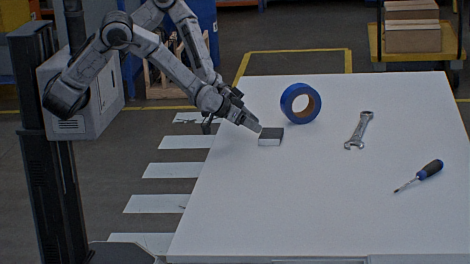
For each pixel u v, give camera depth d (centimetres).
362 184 224.4
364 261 90.5
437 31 522.1
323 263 91.5
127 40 227.8
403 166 233.6
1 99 571.6
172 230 369.0
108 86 265.6
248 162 244.3
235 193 224.8
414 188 219.7
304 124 270.8
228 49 652.1
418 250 188.9
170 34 594.7
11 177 439.3
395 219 203.9
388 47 531.2
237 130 270.0
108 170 438.9
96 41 228.5
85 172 438.6
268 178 232.5
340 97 293.7
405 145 248.0
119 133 490.8
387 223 202.3
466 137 250.4
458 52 507.5
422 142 249.2
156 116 514.7
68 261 281.1
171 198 400.5
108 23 225.3
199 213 214.9
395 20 548.8
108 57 231.8
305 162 241.3
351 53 616.6
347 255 189.1
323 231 200.8
